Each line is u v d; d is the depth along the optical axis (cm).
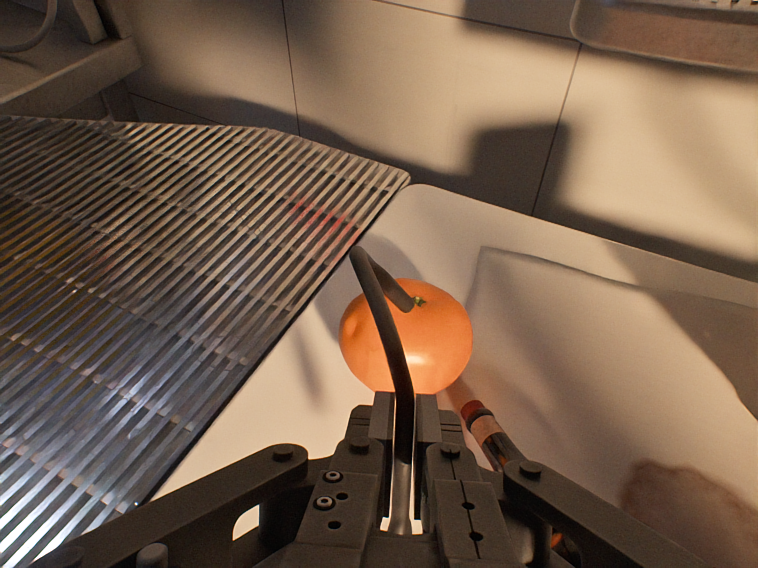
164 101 78.3
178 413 30.0
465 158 60.1
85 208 41.3
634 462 27.6
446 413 17.5
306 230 39.4
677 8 31.0
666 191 52.2
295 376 31.1
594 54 47.3
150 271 36.7
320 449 28.2
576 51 47.8
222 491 12.0
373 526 11.6
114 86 72.9
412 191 42.1
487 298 34.6
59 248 38.4
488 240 38.4
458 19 50.7
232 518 11.8
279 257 37.5
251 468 12.9
